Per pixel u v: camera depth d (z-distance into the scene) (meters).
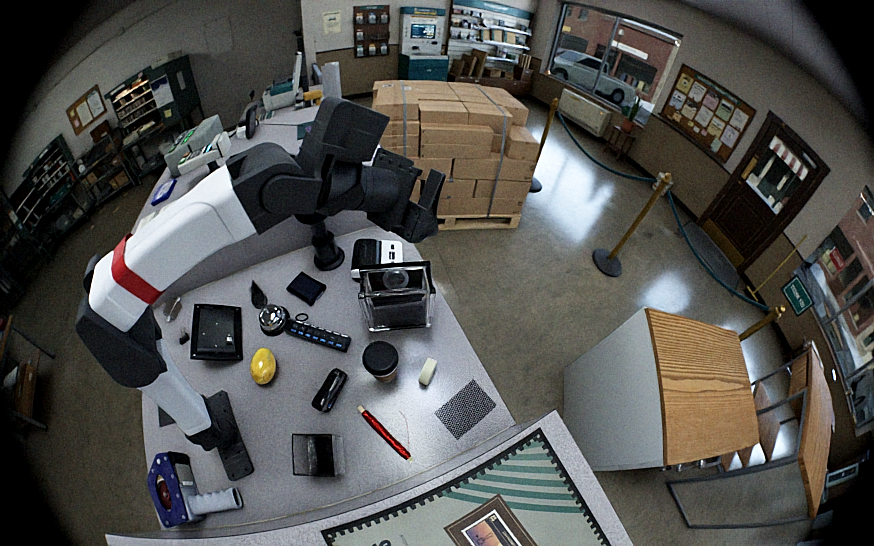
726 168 2.169
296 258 0.694
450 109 1.461
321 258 0.655
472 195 1.894
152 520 0.559
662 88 2.516
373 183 0.285
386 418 0.488
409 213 0.345
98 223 1.889
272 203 0.194
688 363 0.745
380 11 2.878
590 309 1.814
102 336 0.104
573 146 3.610
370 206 0.303
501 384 1.454
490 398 0.529
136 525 0.466
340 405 0.490
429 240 2.046
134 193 2.305
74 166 1.316
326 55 3.172
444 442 0.471
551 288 1.890
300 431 0.446
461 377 0.553
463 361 0.575
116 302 0.118
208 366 0.480
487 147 1.584
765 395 0.923
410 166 0.315
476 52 4.009
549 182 2.779
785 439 1.008
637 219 1.685
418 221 0.339
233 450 0.382
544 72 4.385
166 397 0.214
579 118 4.052
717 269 2.371
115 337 0.117
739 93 1.474
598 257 2.101
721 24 1.080
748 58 1.056
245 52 2.420
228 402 0.439
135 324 0.158
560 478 0.291
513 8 3.422
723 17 0.947
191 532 0.212
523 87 4.729
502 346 1.594
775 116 1.135
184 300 0.566
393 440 0.448
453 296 1.772
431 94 1.621
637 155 3.497
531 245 2.130
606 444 0.887
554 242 2.186
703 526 0.710
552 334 1.669
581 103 3.850
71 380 0.752
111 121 1.561
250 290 0.602
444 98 1.575
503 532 0.246
